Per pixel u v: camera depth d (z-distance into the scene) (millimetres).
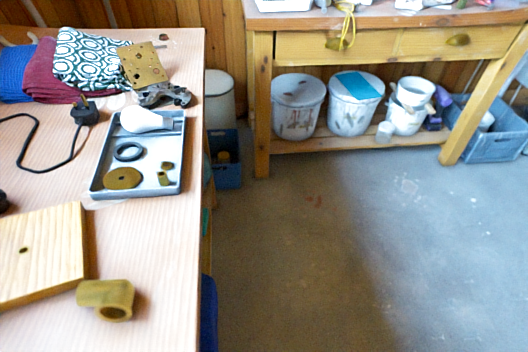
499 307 1385
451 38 1365
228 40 1826
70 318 450
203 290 1058
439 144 1981
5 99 760
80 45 820
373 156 1990
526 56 2006
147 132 715
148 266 505
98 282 451
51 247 496
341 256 1517
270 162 1925
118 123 724
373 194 1782
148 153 671
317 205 1716
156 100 780
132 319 451
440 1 1307
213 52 1864
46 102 772
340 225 1635
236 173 1677
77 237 509
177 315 457
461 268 1499
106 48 866
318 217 1664
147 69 843
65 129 717
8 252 489
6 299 443
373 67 2057
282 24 1213
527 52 1992
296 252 1522
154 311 459
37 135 700
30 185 606
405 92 1760
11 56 826
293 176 1854
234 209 1679
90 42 849
